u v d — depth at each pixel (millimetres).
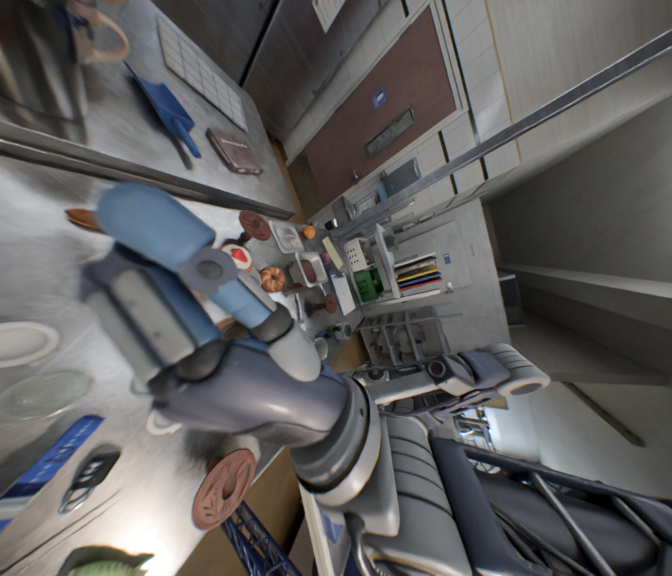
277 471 1125
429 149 1438
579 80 963
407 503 83
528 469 112
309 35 1261
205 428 55
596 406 1980
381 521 67
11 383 179
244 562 479
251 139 593
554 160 1494
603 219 1414
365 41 1424
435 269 984
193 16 995
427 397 460
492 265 1935
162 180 346
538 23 973
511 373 300
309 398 62
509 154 1203
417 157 1501
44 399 193
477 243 1947
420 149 1471
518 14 999
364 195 1858
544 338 2123
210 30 1070
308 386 63
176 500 261
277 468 1131
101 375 233
